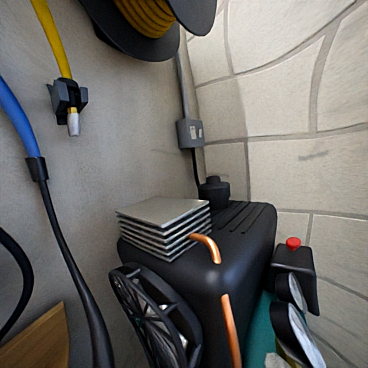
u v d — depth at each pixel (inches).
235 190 22.33
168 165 19.01
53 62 9.64
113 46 12.46
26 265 7.75
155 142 17.47
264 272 11.09
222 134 21.68
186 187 21.45
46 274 9.50
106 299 12.70
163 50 14.07
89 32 11.24
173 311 6.46
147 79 15.94
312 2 13.07
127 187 15.13
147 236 8.26
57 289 9.97
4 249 8.33
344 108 12.50
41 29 9.53
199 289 5.96
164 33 13.64
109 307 12.87
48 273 9.57
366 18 11.92
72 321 10.80
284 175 17.49
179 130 19.47
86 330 11.54
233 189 22.49
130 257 9.24
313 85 13.31
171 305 6.07
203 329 6.39
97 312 6.07
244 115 18.99
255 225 9.72
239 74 17.61
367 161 12.43
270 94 15.97
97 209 12.83
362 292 14.89
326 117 13.15
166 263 7.56
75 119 8.89
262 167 19.21
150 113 16.72
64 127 10.22
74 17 10.71
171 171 19.39
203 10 11.06
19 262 7.63
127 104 14.49
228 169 22.33
